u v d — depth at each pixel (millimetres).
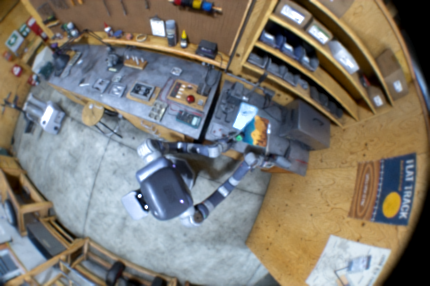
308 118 872
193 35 829
